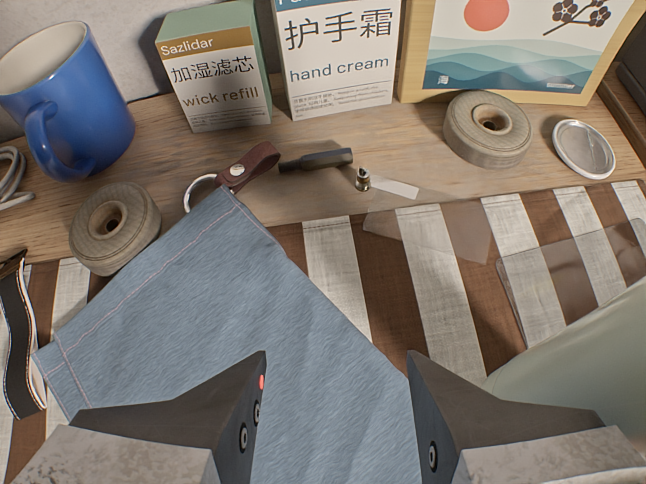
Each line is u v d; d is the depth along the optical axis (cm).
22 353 19.7
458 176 25.1
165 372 19.7
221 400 9.2
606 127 26.9
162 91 32.0
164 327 20.9
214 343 20.4
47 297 22.5
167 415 8.2
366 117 27.8
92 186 26.6
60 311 22.0
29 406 18.3
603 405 7.9
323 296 21.2
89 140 24.1
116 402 19.0
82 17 23.6
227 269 22.3
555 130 25.9
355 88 26.3
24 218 25.9
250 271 22.1
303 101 26.4
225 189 24.0
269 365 19.8
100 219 23.4
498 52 23.6
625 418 7.2
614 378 7.5
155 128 28.8
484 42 23.0
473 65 24.8
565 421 7.3
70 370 19.9
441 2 20.4
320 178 25.5
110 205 23.4
